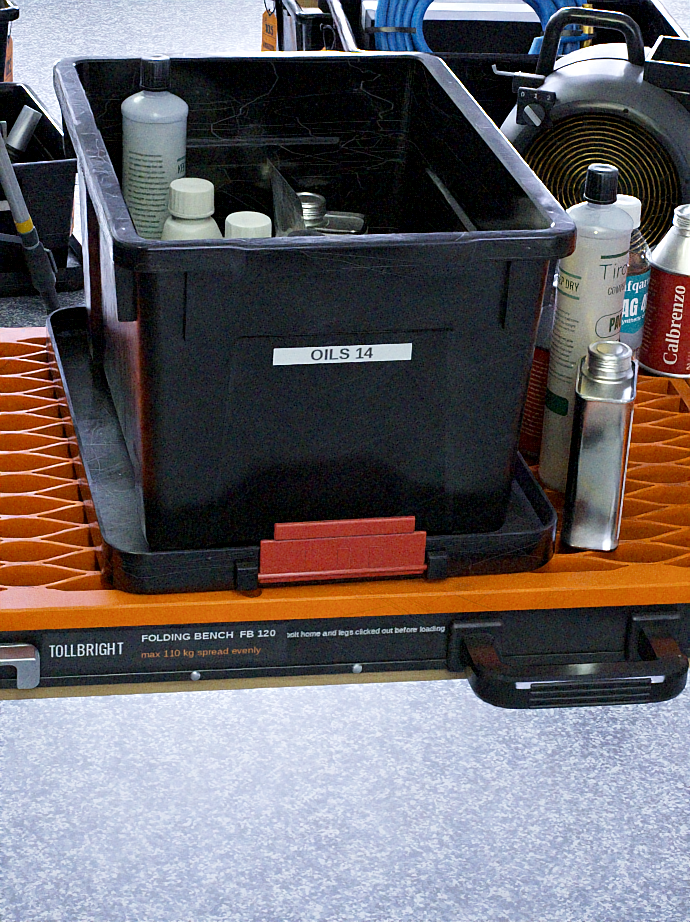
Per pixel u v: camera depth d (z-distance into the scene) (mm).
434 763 2674
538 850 2536
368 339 1439
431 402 1470
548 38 3797
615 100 3695
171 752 2666
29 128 3817
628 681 1454
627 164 3953
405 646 1495
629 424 1500
